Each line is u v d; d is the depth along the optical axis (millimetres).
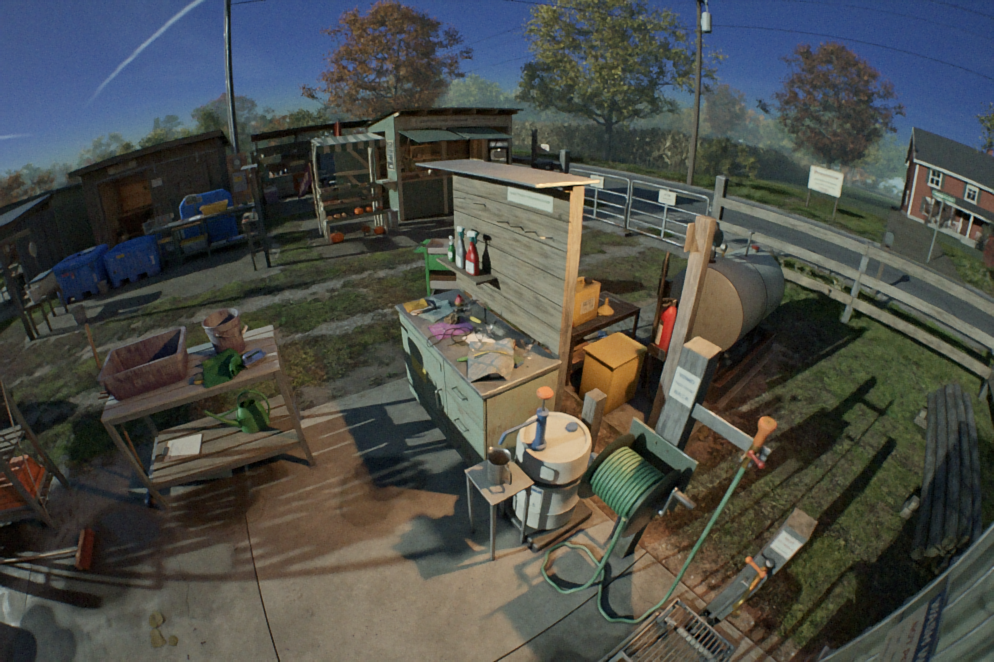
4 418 2034
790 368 3170
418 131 7460
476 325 2357
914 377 2715
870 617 960
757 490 1995
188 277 5725
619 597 1547
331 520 1985
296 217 9409
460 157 10529
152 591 1290
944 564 847
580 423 1855
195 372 1889
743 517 1841
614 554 1783
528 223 1913
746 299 2601
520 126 32184
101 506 1668
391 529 1965
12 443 1178
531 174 1715
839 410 2519
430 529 1978
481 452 2007
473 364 1950
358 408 2917
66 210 6547
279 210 9811
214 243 6838
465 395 1981
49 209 5641
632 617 1435
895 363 3004
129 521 1646
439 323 2377
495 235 2202
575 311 2972
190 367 1933
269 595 1486
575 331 2991
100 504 1679
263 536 1814
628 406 2899
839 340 3554
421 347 2384
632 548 1761
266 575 1590
